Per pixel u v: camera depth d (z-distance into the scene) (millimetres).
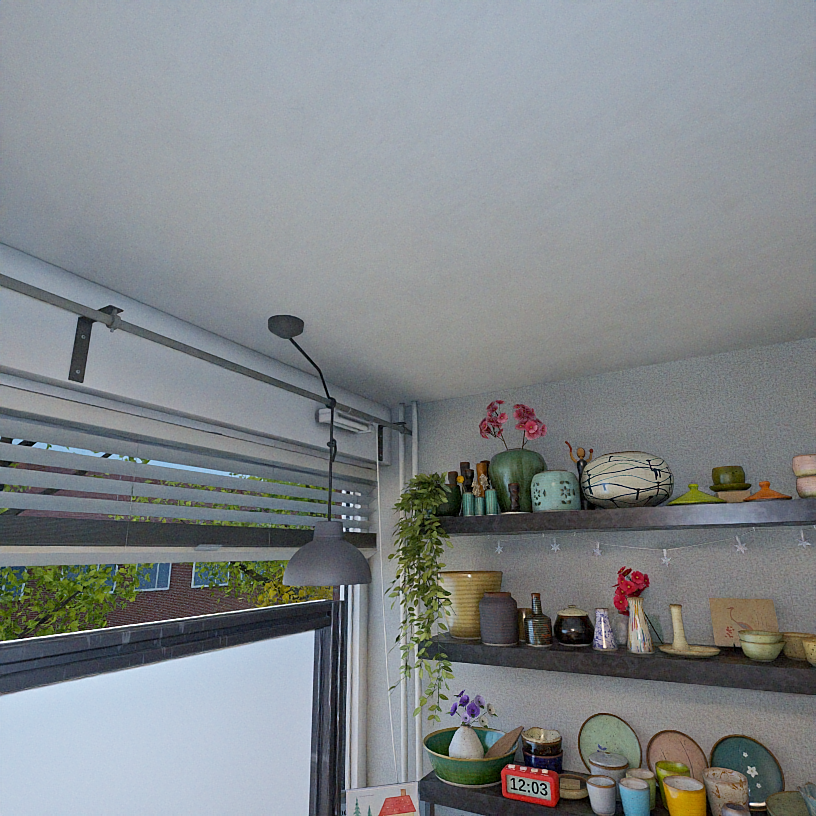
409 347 1506
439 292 1192
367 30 594
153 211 899
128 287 1150
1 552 944
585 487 1498
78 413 1089
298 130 732
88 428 1141
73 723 291
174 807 337
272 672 426
